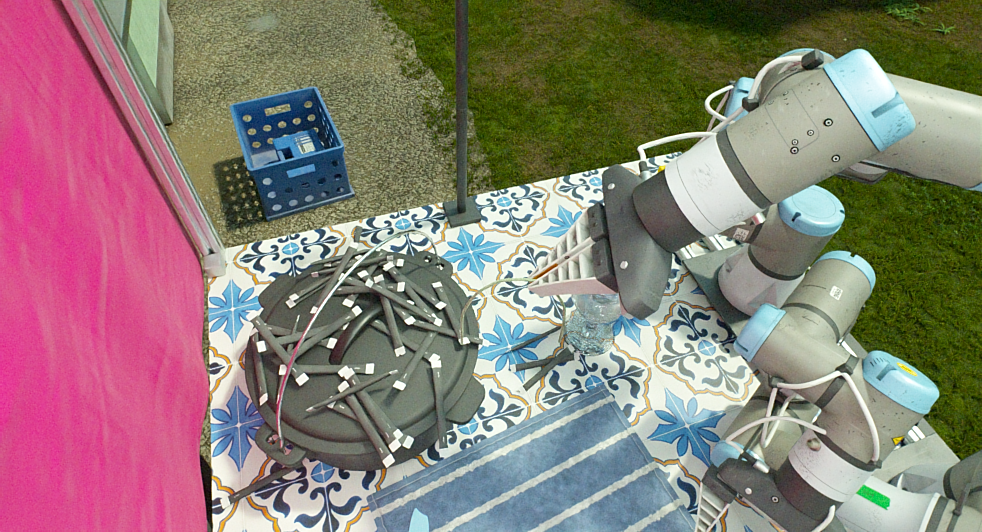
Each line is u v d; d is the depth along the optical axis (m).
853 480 0.524
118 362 0.574
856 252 2.239
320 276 0.784
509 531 0.700
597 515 0.717
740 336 0.572
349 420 0.650
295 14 3.254
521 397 0.823
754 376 0.865
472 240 1.019
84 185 0.574
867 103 0.320
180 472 0.653
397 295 0.761
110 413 0.518
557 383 0.841
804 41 3.338
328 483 0.731
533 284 0.491
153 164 0.781
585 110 2.779
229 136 2.514
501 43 3.132
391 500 0.717
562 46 3.169
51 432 0.424
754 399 0.742
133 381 0.599
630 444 0.780
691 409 0.824
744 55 3.202
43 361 0.432
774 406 0.716
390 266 0.782
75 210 0.534
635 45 3.188
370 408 0.643
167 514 0.589
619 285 0.404
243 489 0.715
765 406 0.719
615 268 0.414
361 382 0.675
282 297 0.762
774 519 0.573
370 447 0.641
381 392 0.671
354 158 2.458
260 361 0.688
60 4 0.622
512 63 3.015
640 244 0.407
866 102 0.320
